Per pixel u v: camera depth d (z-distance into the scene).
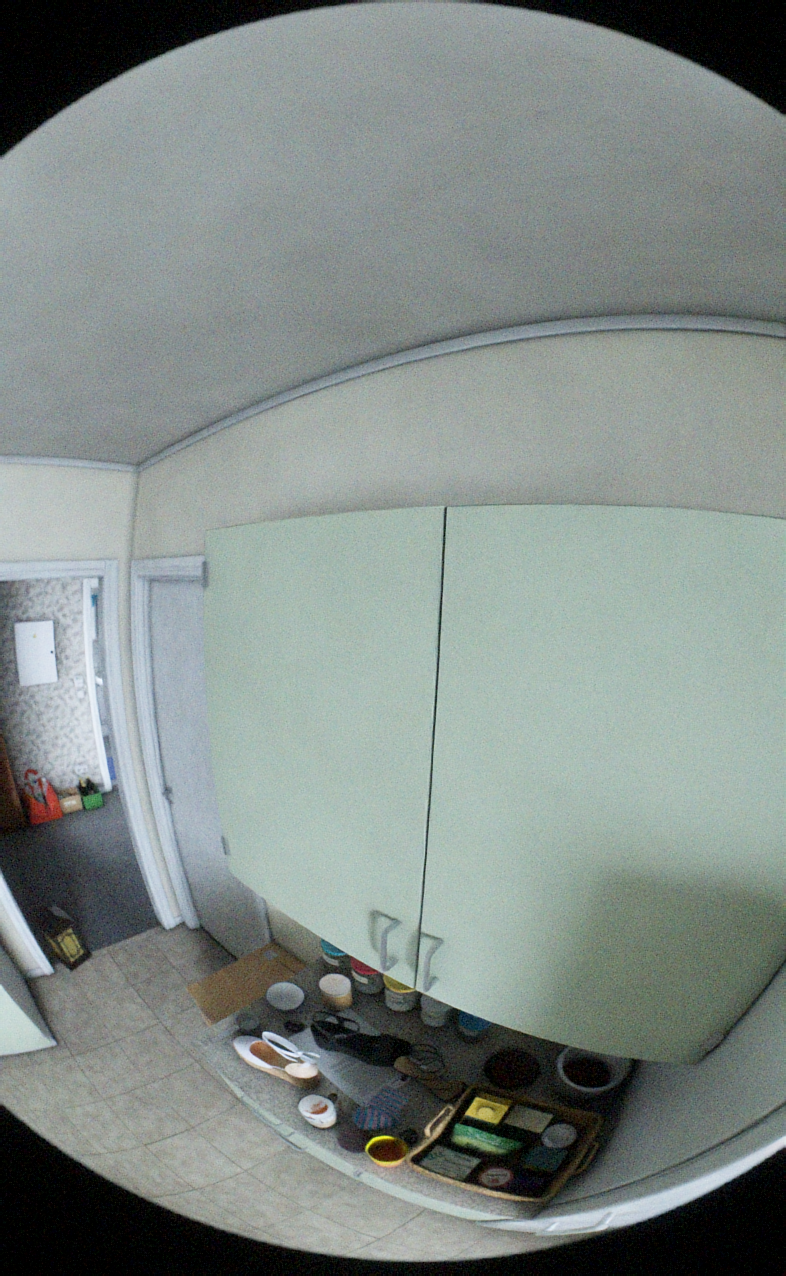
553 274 0.497
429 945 0.510
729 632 0.306
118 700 1.685
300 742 0.603
